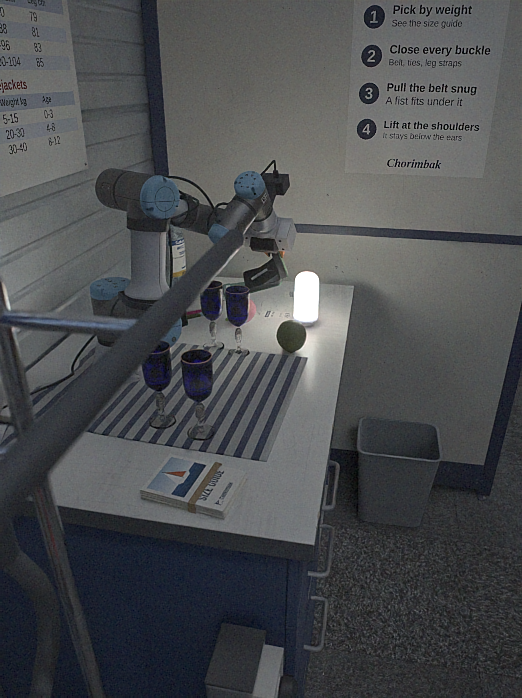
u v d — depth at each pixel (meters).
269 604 0.852
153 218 0.956
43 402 1.085
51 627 0.577
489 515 2.042
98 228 1.480
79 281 1.407
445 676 1.481
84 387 0.286
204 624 0.908
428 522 2.014
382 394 2.026
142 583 0.891
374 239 1.770
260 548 0.782
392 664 1.516
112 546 0.862
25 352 1.204
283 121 1.660
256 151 1.717
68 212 1.324
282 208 1.784
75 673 1.070
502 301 1.778
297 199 1.761
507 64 1.472
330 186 1.721
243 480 0.864
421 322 1.868
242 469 0.905
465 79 1.509
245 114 1.672
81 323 0.376
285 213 1.789
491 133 1.560
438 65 1.507
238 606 0.869
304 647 1.125
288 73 1.595
